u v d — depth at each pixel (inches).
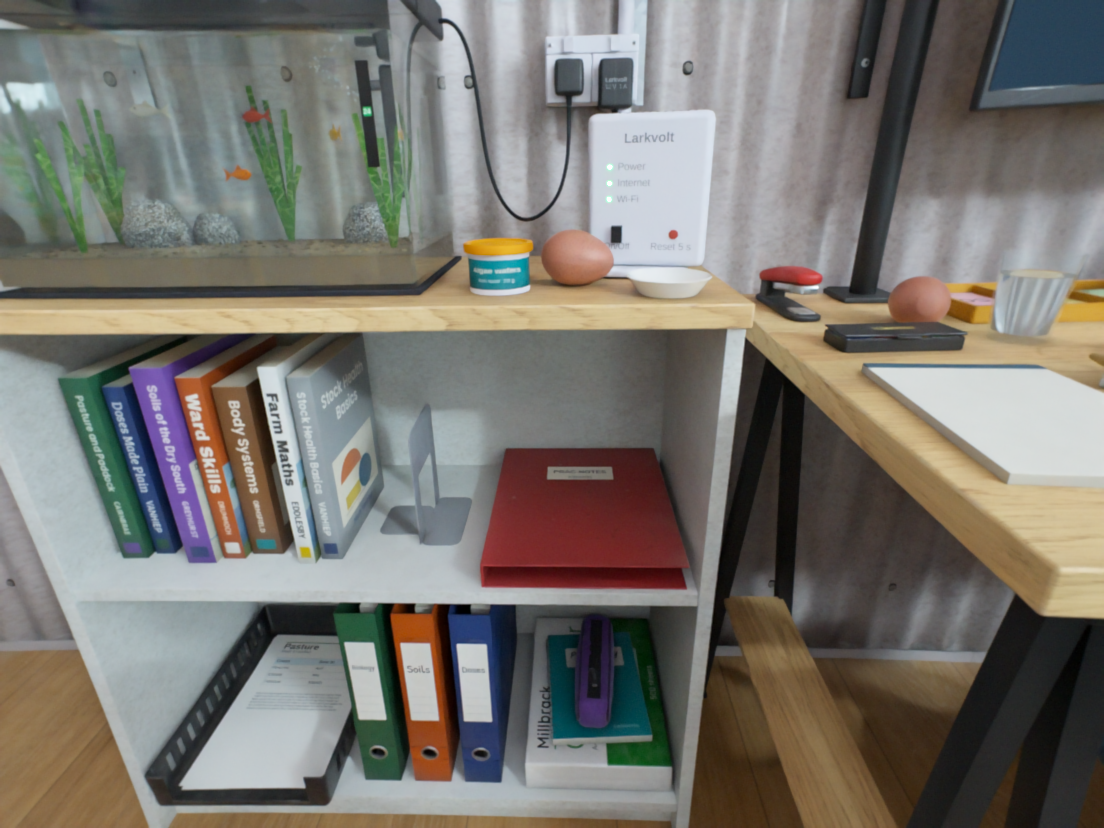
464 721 32.47
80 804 37.31
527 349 36.53
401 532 32.41
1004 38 24.72
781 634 36.46
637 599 27.59
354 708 32.41
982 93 25.51
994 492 13.53
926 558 42.56
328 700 39.61
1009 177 33.24
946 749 17.18
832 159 33.10
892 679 44.40
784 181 33.81
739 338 22.39
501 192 34.06
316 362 28.39
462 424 38.70
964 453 15.35
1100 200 33.25
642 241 26.48
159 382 26.44
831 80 31.22
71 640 48.72
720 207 34.30
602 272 24.46
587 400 37.69
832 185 33.76
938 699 42.78
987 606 44.23
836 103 31.80
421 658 30.78
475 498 35.73
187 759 35.99
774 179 33.55
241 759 35.87
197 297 24.48
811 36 30.98
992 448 14.90
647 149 24.99
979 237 34.49
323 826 35.36
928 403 17.72
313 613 45.09
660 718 35.71
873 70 31.26
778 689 32.67
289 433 27.21
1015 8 24.31
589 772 33.23
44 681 46.23
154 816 34.77
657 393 37.31
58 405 27.83
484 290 23.68
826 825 26.09
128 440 28.55
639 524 30.40
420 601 28.15
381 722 32.75
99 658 30.32
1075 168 32.89
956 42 30.42
